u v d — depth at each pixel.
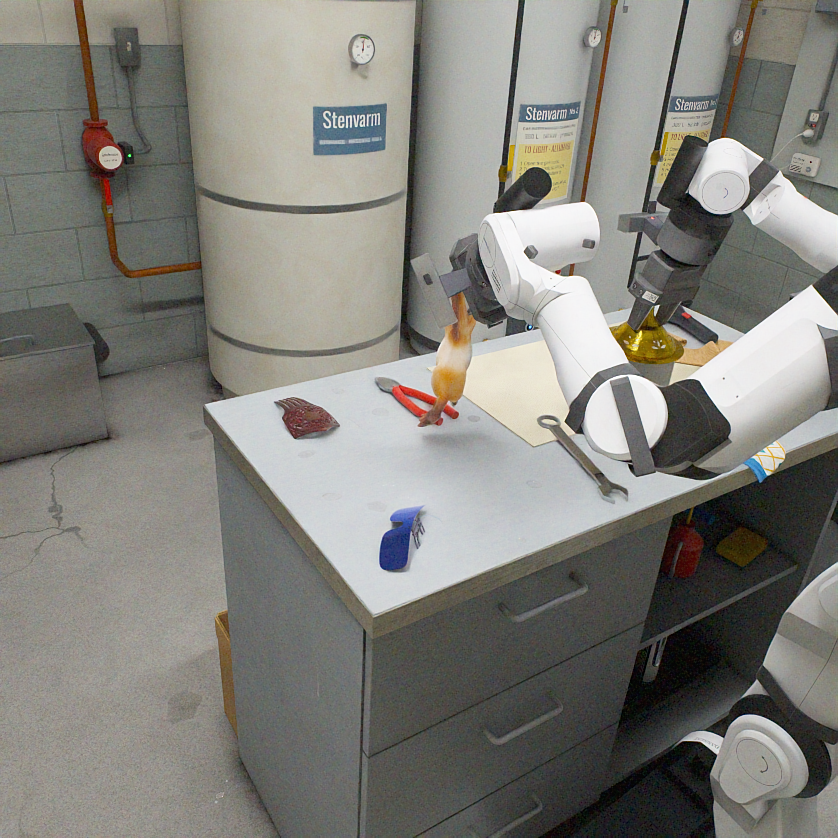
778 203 1.117
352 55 2.338
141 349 3.293
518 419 1.342
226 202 2.615
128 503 2.542
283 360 2.833
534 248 0.841
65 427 2.761
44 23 2.618
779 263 3.692
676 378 1.509
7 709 1.855
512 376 1.478
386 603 0.953
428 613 0.987
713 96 3.400
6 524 2.421
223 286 2.789
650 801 1.525
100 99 2.803
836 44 3.246
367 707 1.061
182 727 1.837
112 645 2.036
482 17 2.803
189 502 2.564
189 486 2.638
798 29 3.378
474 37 2.842
